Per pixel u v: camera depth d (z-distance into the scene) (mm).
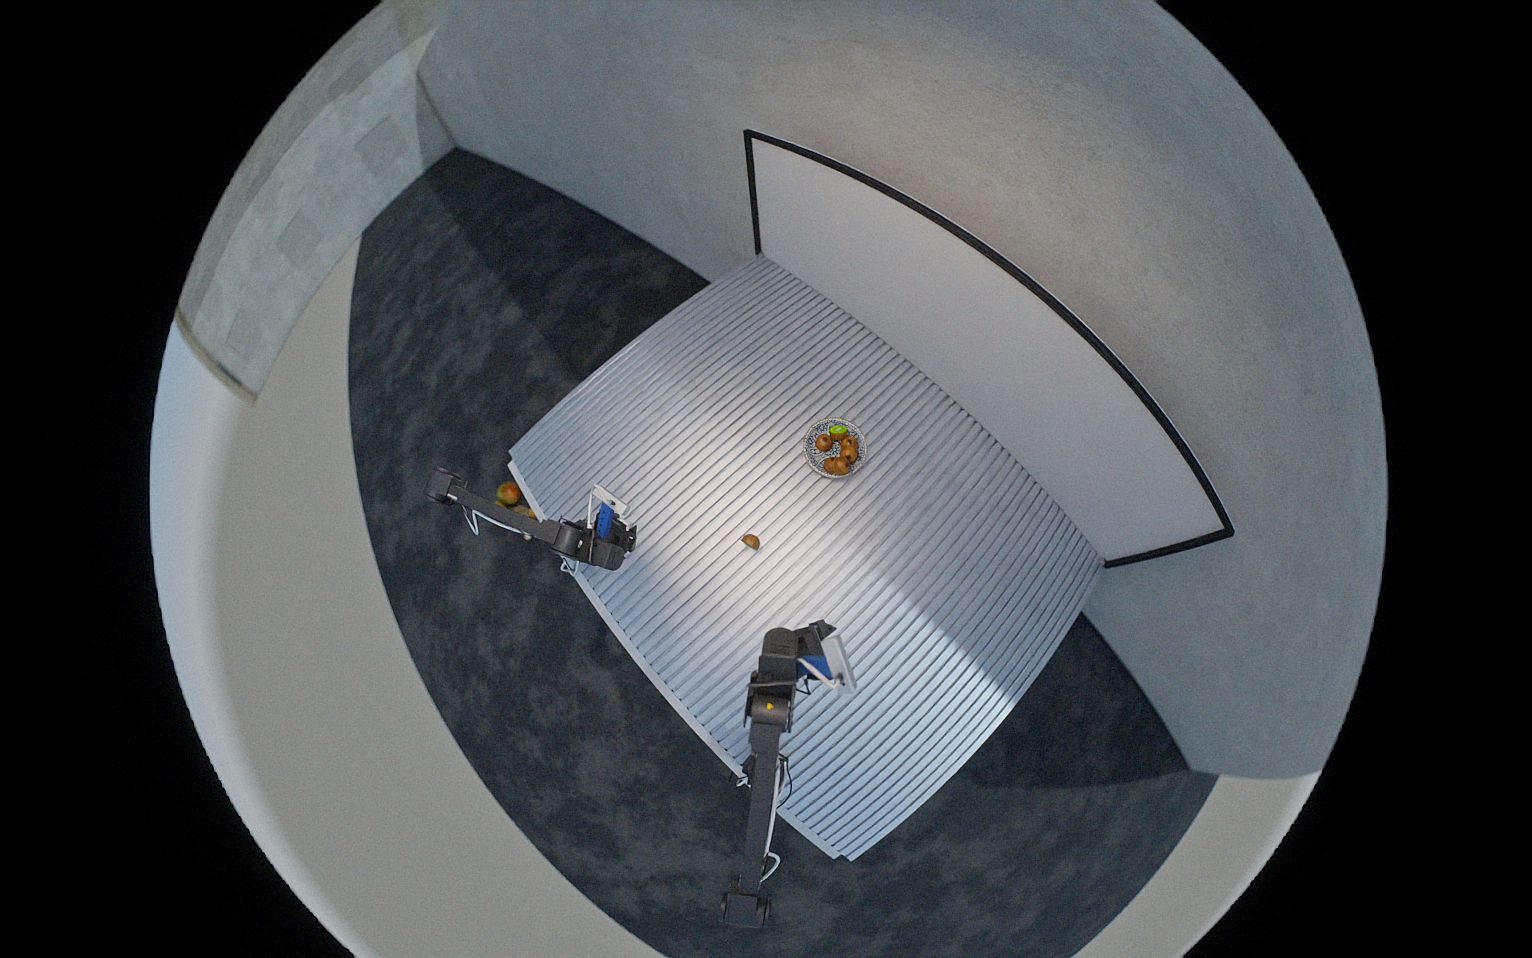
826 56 649
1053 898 1064
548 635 1807
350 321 3028
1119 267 587
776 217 1205
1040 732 1513
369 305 3028
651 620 1078
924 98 616
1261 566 505
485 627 1825
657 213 2140
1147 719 1408
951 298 921
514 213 3053
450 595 1885
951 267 842
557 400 2220
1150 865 873
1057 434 922
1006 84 431
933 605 1037
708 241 2010
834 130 896
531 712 1681
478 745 1608
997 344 904
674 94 1114
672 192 1821
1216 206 224
